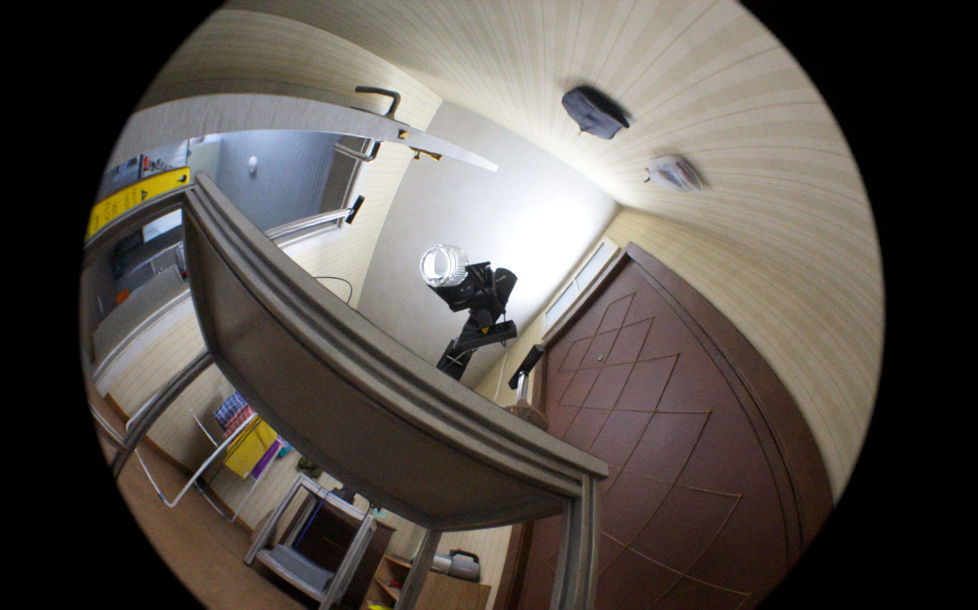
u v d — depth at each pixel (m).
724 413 0.381
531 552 0.623
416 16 0.301
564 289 2.000
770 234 0.272
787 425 0.173
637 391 0.746
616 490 0.550
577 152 1.134
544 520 0.706
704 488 0.309
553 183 1.811
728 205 0.378
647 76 0.222
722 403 0.402
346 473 0.485
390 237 2.363
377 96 1.034
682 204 0.667
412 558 0.710
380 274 2.596
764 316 0.348
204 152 1.790
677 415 0.528
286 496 0.786
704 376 0.506
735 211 0.366
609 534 0.446
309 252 1.472
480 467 0.235
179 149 0.963
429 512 0.501
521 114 1.020
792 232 0.184
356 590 0.760
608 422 0.789
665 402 0.599
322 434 0.412
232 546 0.368
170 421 0.496
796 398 0.179
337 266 1.958
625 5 0.089
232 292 0.281
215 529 0.363
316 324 0.223
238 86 0.289
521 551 0.629
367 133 0.293
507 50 0.396
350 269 2.223
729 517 0.195
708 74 0.112
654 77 0.211
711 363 0.502
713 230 0.595
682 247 0.829
